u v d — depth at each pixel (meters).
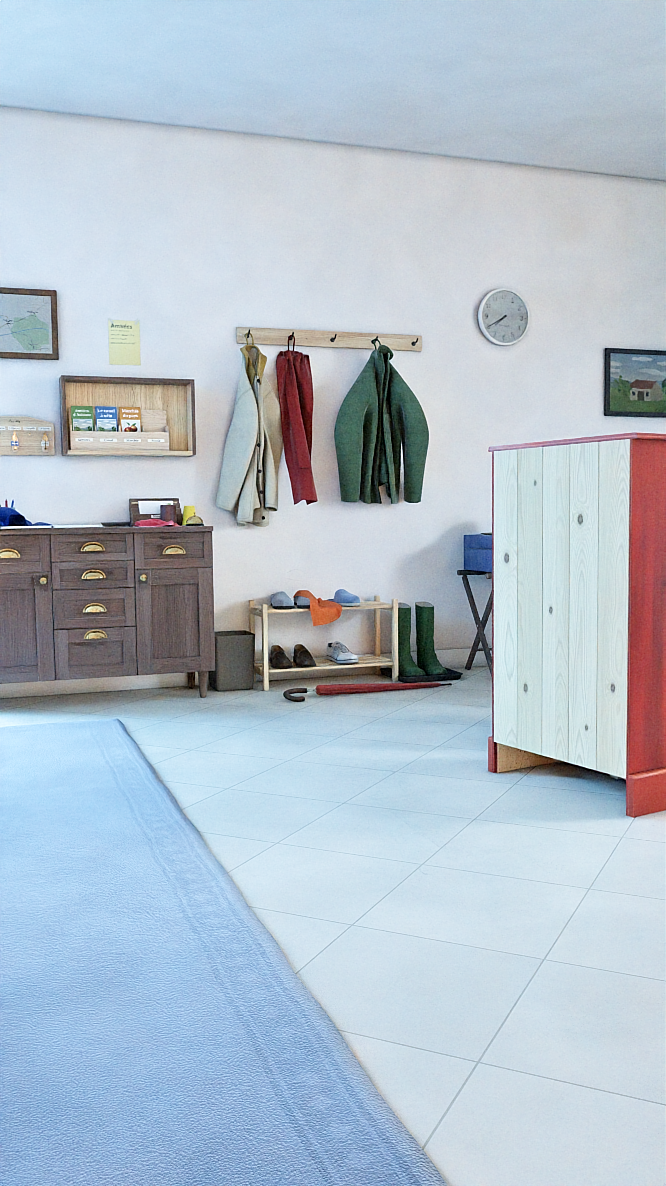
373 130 4.989
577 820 2.793
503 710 3.256
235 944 1.985
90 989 1.811
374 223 5.260
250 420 4.931
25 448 4.763
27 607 4.440
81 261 4.799
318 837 2.674
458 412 5.492
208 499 5.080
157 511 4.882
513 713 3.215
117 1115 1.427
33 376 4.766
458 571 5.455
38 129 4.695
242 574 5.165
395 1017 1.709
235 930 2.053
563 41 4.065
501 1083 1.506
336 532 5.314
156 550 4.606
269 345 5.125
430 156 5.334
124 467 4.934
